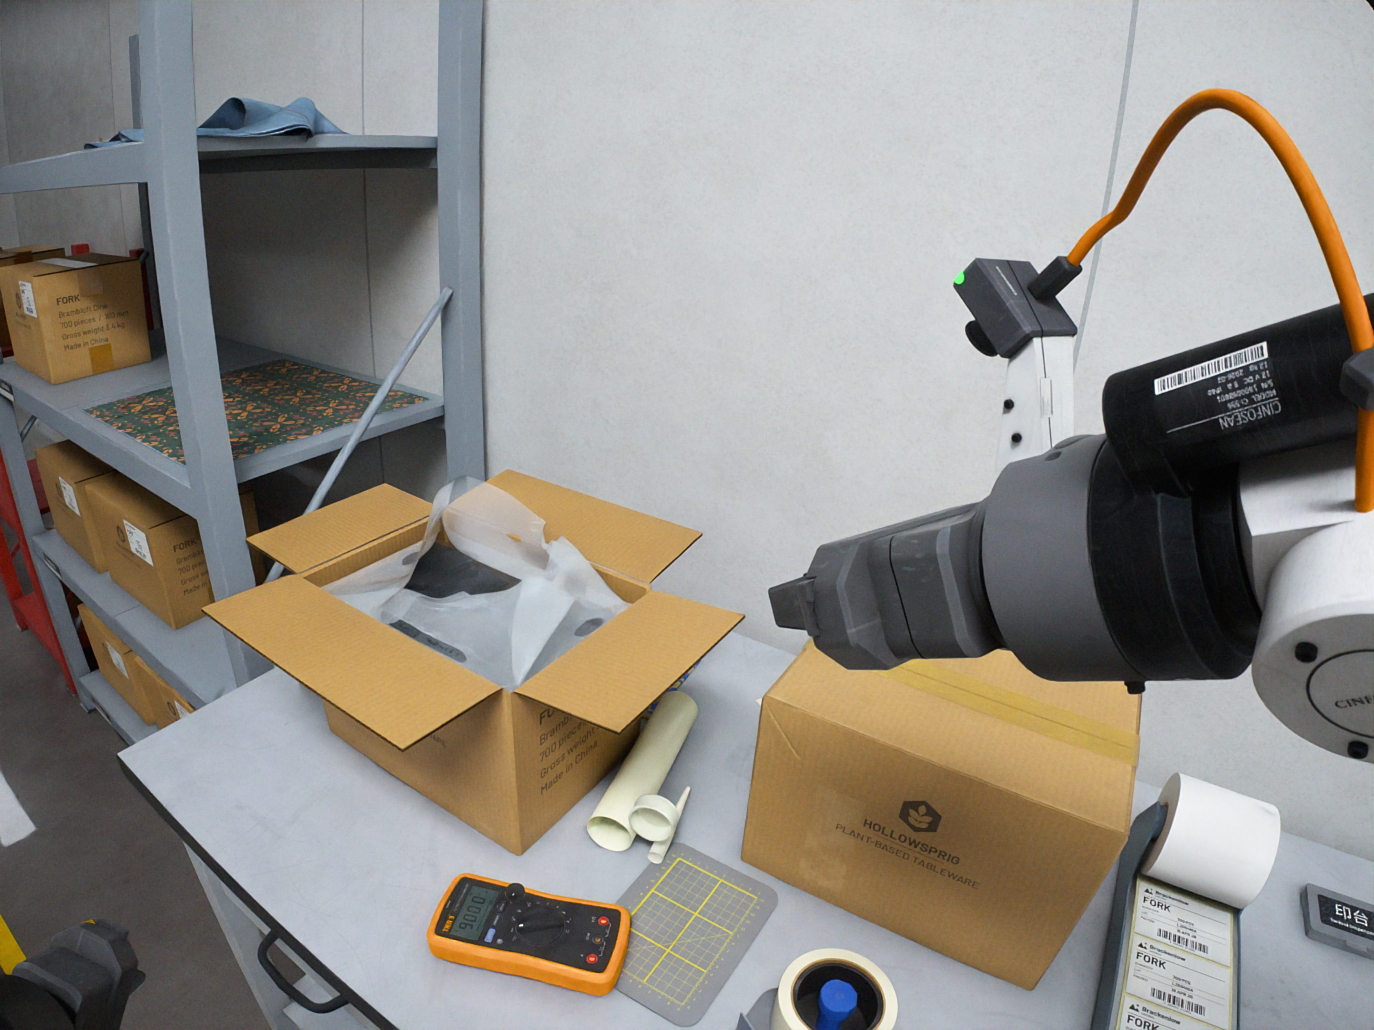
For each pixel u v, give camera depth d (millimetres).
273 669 990
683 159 965
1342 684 150
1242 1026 565
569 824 797
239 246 1586
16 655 2032
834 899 712
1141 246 717
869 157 840
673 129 957
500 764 699
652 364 1102
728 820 816
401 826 772
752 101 889
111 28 1651
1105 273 747
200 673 1246
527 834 749
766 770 698
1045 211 759
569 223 1095
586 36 972
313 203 1395
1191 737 849
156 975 1228
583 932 635
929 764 598
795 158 887
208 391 858
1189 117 172
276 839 734
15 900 1301
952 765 593
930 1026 594
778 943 675
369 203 1309
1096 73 679
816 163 876
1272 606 163
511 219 1149
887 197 846
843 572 296
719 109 914
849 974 603
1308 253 626
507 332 1231
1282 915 676
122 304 1390
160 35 666
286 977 1279
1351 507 153
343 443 1121
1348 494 156
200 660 1279
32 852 1419
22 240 2461
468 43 1018
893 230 856
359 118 1254
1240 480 189
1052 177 742
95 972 385
